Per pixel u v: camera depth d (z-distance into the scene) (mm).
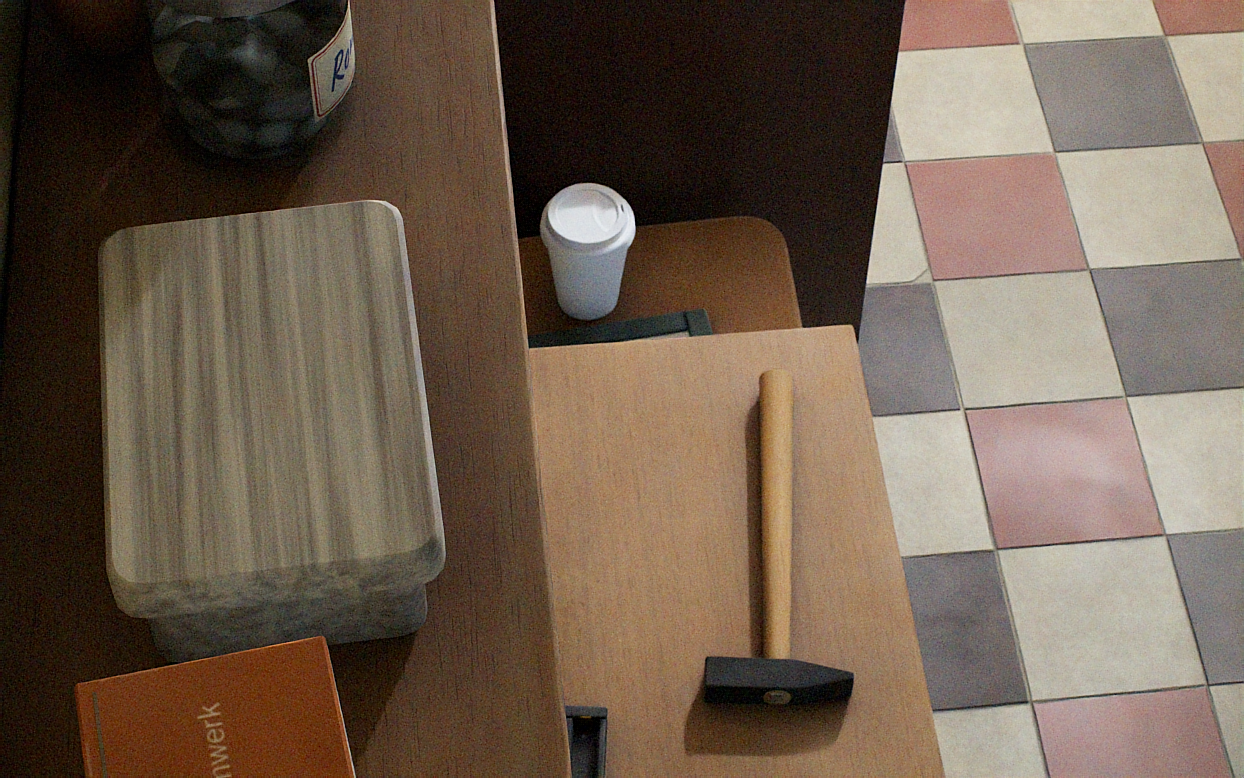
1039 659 2619
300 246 715
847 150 2475
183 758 537
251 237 717
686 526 1660
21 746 668
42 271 776
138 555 647
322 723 543
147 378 684
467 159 807
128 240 716
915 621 2649
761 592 1627
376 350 691
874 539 1654
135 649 688
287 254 713
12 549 709
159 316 698
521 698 680
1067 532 2723
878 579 1634
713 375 1741
